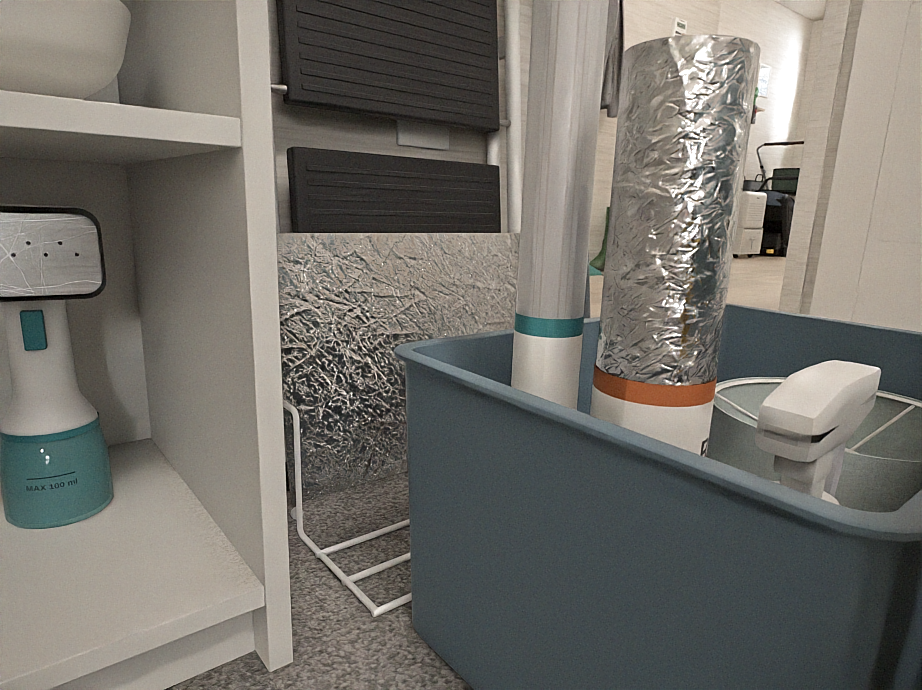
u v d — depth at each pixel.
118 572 0.425
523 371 0.371
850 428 0.274
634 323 0.303
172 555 0.447
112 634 0.365
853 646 0.223
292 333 0.667
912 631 0.266
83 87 0.379
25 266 0.409
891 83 1.555
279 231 0.690
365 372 0.725
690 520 0.261
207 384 0.465
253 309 0.370
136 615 0.382
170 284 0.516
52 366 0.469
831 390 0.260
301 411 0.675
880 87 1.575
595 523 0.305
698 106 0.273
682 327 0.297
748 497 0.239
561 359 0.363
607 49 3.049
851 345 0.601
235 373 0.408
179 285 0.494
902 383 0.571
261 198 0.359
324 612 0.497
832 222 1.704
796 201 1.821
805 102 6.415
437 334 0.791
